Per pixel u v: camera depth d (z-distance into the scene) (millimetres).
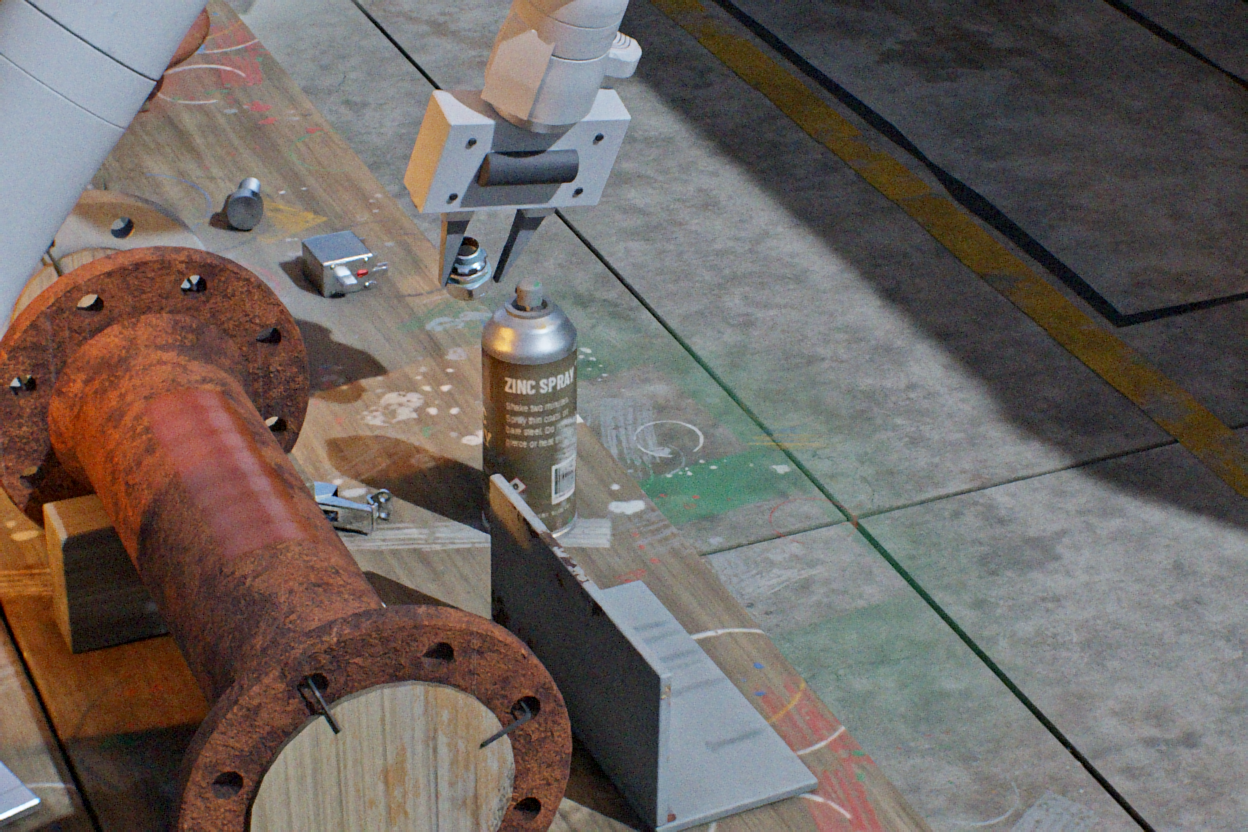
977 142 4279
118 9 1392
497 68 1748
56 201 1423
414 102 4372
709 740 1666
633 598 1798
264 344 1798
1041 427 3518
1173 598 3179
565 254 3916
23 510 1768
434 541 1867
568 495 1863
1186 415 3549
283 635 1463
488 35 4623
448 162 1785
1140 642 3100
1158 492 3383
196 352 1734
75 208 1857
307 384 1815
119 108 1418
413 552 1854
